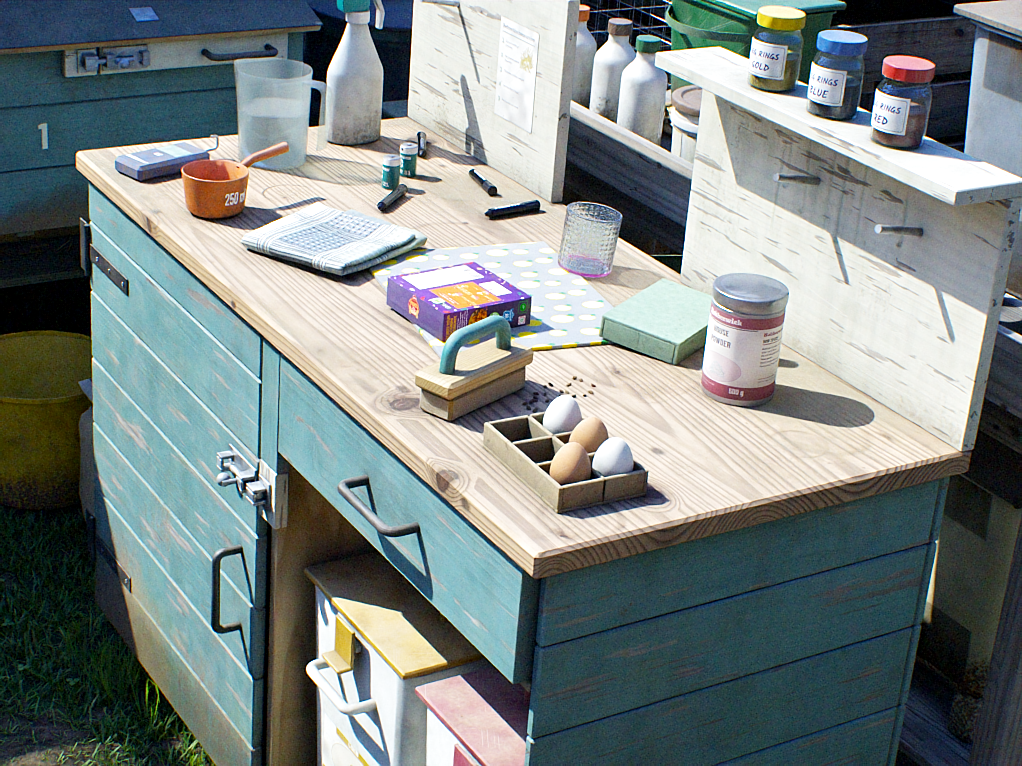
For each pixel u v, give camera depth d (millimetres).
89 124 3315
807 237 2315
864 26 4655
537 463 1980
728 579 2058
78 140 3316
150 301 2714
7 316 4407
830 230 2277
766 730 2194
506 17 2823
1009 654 2421
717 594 2058
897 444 2154
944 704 2734
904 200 2160
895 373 2219
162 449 2770
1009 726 2449
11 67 3202
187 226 2606
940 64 4841
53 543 3489
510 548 1910
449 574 2057
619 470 1973
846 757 2294
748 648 2120
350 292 2437
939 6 5609
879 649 2244
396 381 2206
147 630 2958
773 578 2095
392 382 2203
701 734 2137
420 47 3059
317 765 2641
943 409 2160
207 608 2716
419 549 2109
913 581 2227
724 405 2213
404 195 2785
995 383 2314
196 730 2840
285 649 2586
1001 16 2307
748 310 2162
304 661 2612
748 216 2407
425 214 2719
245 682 2634
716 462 2079
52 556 3465
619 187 2934
